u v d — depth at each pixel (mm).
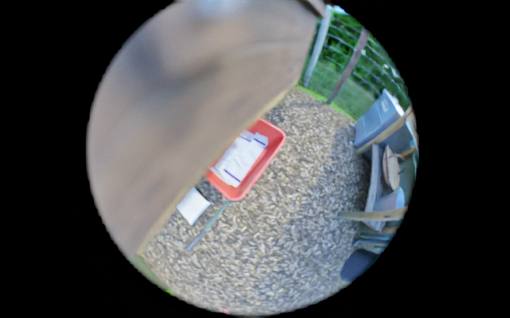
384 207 282
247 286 373
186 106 76
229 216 634
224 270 440
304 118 1036
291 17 77
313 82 1302
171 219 585
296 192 708
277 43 114
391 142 466
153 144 66
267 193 709
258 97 170
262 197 696
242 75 106
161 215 114
